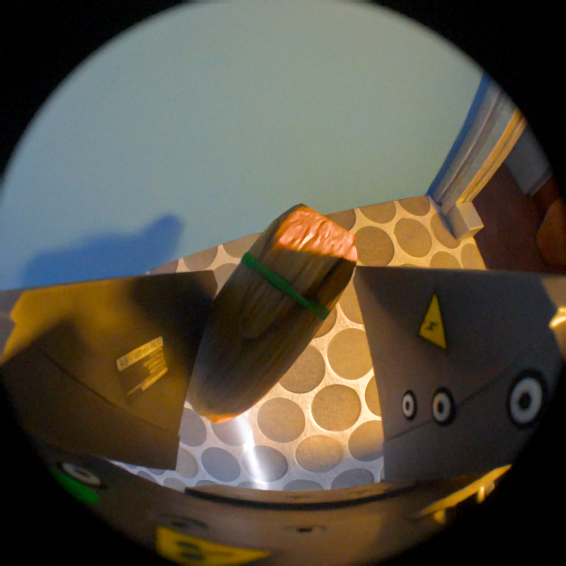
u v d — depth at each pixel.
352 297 0.245
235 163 0.166
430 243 0.246
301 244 0.086
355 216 0.271
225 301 0.095
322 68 0.093
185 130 0.121
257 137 0.146
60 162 0.090
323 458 0.200
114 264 0.252
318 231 0.088
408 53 0.071
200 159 0.152
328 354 0.233
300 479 0.195
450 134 0.147
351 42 0.071
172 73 0.076
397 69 0.088
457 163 0.181
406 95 0.111
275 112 0.126
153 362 0.053
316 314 0.089
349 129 0.149
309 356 0.236
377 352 0.070
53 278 0.217
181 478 0.209
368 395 0.214
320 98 0.118
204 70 0.082
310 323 0.091
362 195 0.247
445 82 0.087
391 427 0.050
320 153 0.174
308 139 0.156
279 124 0.137
